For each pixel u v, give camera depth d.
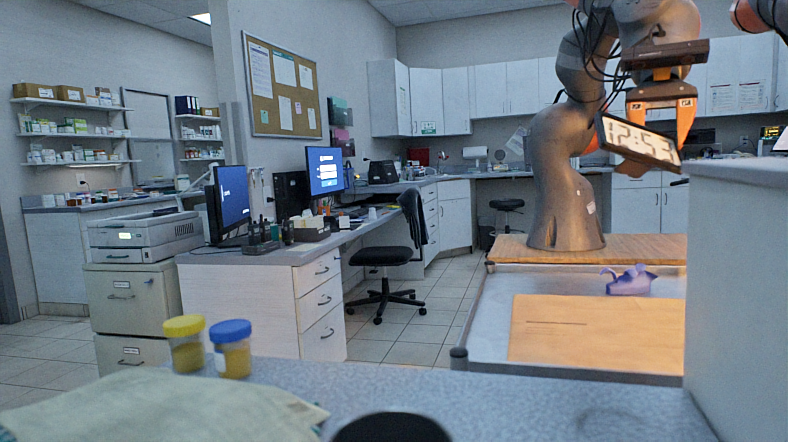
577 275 0.997
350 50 4.143
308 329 1.980
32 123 3.634
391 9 4.895
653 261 1.211
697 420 0.391
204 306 2.042
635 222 4.597
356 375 0.509
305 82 3.262
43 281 3.771
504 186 5.496
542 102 4.936
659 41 0.786
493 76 5.035
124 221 2.083
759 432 0.304
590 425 0.393
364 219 2.900
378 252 3.323
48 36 3.949
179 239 2.238
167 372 0.474
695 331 0.420
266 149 2.786
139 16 4.654
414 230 3.074
